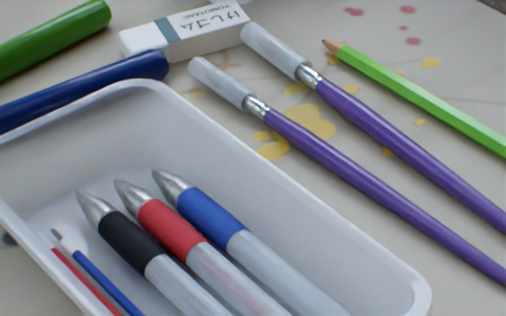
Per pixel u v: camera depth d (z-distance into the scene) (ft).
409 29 1.882
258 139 1.695
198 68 1.850
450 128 1.676
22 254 1.553
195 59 1.870
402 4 1.941
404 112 1.715
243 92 1.744
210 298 1.391
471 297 1.419
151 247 1.464
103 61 1.891
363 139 1.675
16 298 1.490
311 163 1.644
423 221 1.503
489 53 1.811
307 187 1.606
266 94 1.780
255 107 1.716
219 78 1.777
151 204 1.527
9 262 1.544
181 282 1.444
